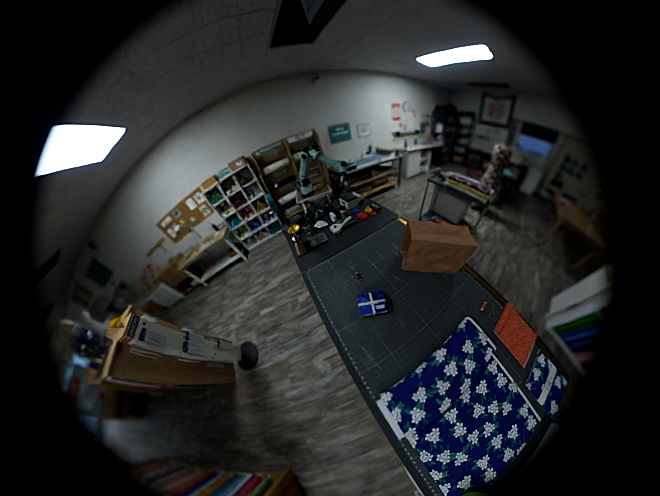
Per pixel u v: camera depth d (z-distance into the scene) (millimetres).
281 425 782
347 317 638
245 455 511
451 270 560
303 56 802
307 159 1075
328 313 678
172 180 1432
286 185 2564
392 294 644
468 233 456
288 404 938
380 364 453
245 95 1202
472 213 1805
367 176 2600
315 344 1341
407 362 421
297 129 1926
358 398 873
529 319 529
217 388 1091
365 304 614
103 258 1017
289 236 1214
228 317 1844
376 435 588
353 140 2447
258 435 698
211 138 1407
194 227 2136
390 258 786
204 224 2222
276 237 2894
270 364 1271
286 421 811
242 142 1696
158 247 1859
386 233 926
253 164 2029
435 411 228
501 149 859
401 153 2757
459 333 373
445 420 203
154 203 1421
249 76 884
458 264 514
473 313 420
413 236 542
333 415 806
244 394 1039
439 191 1658
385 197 2822
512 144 1349
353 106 1909
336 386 998
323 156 1027
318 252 985
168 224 1772
